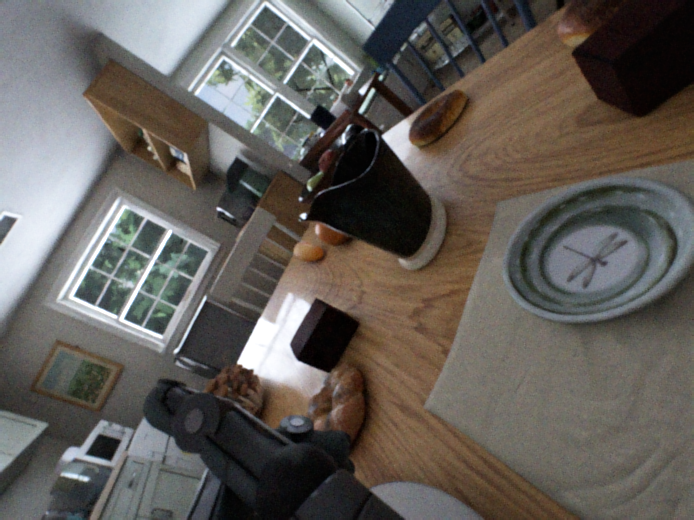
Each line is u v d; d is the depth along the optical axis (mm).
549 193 209
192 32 2247
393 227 267
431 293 274
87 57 1397
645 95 162
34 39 1078
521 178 242
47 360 2078
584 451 124
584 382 137
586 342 145
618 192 149
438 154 395
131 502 1340
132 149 2187
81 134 1698
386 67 2816
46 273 2075
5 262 1625
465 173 318
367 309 359
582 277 154
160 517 1340
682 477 96
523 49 334
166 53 2079
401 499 174
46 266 2073
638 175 158
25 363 2033
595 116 203
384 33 729
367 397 278
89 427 2223
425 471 188
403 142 537
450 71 2566
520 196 234
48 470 1834
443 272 274
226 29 2522
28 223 1655
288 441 88
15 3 935
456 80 2343
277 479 72
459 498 160
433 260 295
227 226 2639
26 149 1352
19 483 1645
